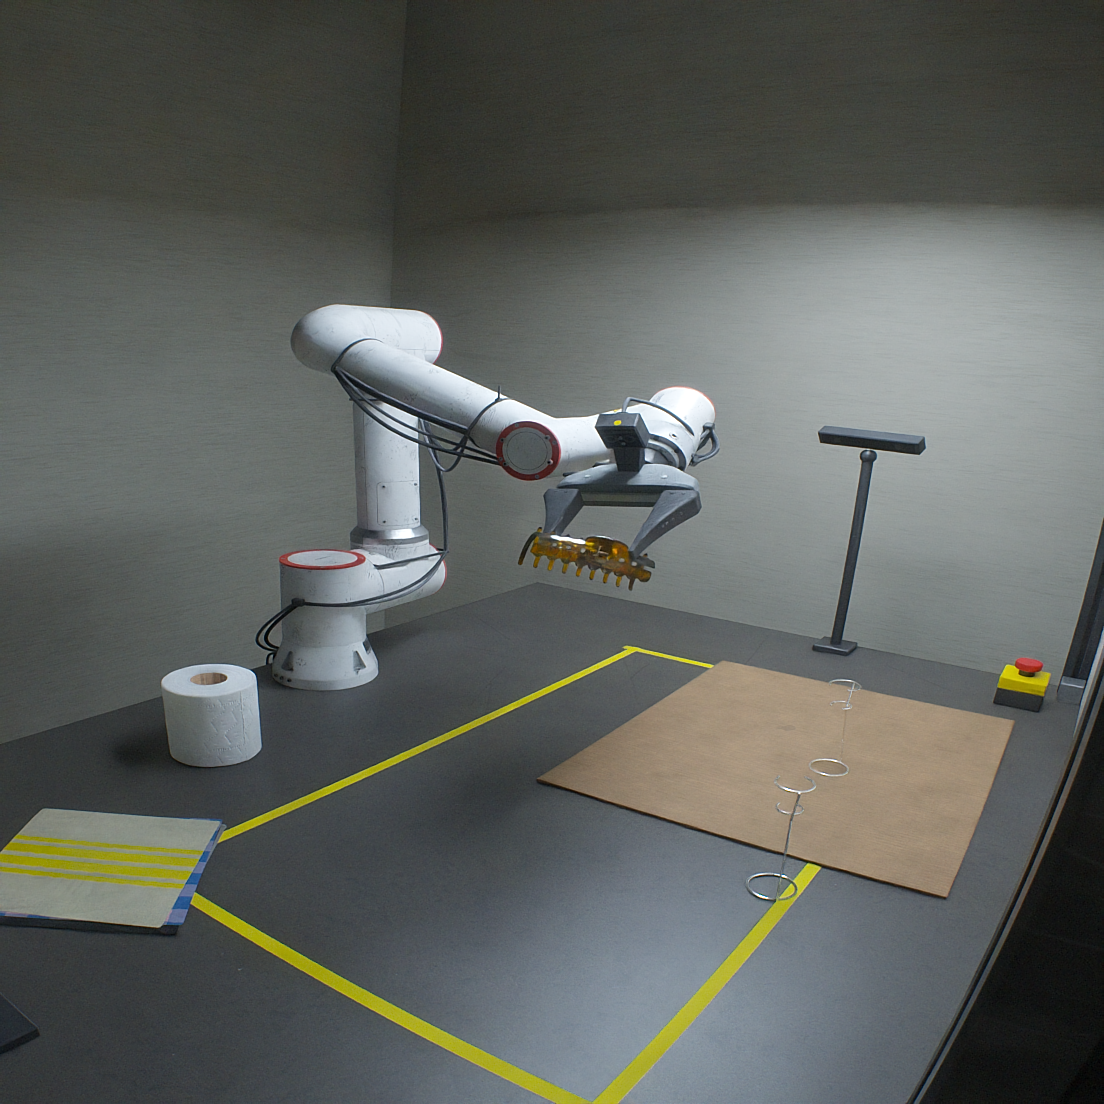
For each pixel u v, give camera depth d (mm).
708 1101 510
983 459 1613
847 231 1654
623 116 1862
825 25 1553
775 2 1593
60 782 905
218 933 673
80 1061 510
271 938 673
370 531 1298
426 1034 572
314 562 1207
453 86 2100
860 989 625
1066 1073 77
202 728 952
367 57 2077
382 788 947
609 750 1057
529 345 2157
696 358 1913
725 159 1757
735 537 1959
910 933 697
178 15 1651
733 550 1968
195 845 799
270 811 882
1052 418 1520
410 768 998
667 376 1964
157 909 693
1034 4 1321
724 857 827
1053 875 75
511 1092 518
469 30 2029
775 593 1932
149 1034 546
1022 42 1357
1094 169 1359
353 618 1227
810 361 1768
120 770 945
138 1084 496
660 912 735
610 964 661
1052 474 1543
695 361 1916
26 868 731
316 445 2311
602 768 1009
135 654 2018
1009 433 1573
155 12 1609
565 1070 540
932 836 856
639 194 1891
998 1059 81
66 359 1716
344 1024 577
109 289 1746
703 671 1354
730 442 1914
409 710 1165
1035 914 77
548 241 2056
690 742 1086
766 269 1772
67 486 1790
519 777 987
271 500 2238
